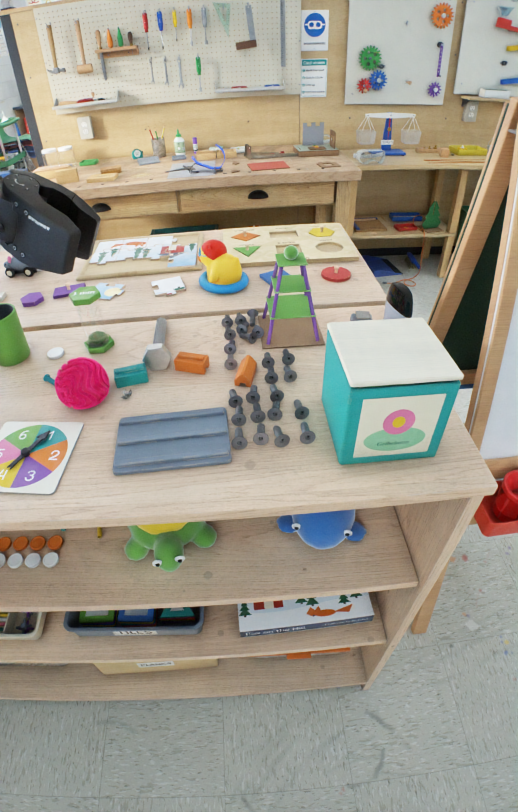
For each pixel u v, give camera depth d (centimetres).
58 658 84.8
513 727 97.5
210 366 67.0
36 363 70.1
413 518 68.9
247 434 56.0
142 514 47.6
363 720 102.7
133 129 242.1
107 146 247.2
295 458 52.6
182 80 220.5
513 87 229.3
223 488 49.8
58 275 95.1
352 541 73.3
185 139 247.8
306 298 71.8
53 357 70.3
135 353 70.6
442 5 200.4
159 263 95.4
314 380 63.4
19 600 67.4
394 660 113.2
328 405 55.4
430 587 66.2
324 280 86.4
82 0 196.4
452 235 257.3
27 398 63.5
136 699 102.4
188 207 215.6
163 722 104.6
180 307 81.0
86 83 221.4
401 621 76.3
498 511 86.1
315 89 232.7
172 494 49.5
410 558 70.2
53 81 219.0
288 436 53.4
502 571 129.7
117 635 87.3
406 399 44.9
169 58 216.5
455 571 131.2
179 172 211.8
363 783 92.2
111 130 241.5
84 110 230.5
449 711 102.3
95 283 90.8
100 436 56.9
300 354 68.2
